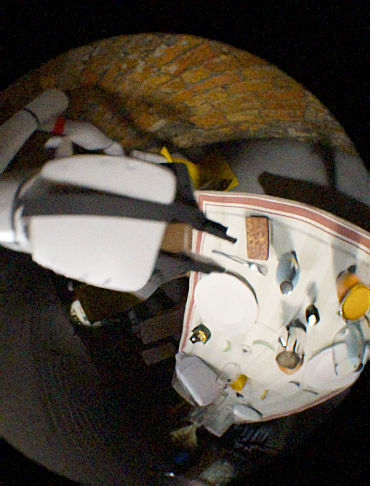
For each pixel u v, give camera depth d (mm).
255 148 565
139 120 633
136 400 4343
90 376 3968
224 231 111
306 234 179
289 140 333
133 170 70
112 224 79
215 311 489
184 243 918
